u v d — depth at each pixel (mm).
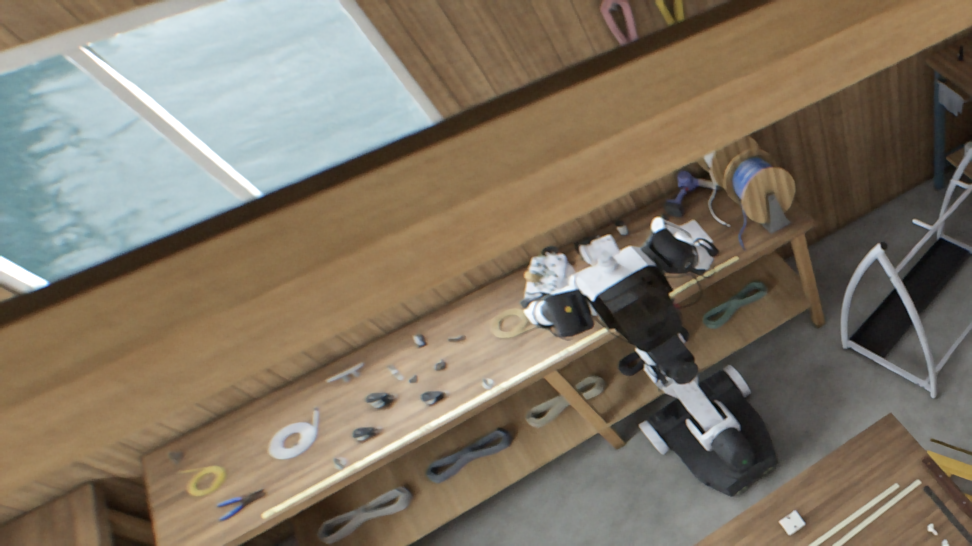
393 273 683
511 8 2259
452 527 3184
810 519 2292
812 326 3738
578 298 2175
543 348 2708
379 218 639
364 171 608
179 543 2320
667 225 2639
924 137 4020
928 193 4259
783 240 2995
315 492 2405
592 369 3362
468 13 2194
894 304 3777
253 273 606
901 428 2465
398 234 660
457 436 3185
